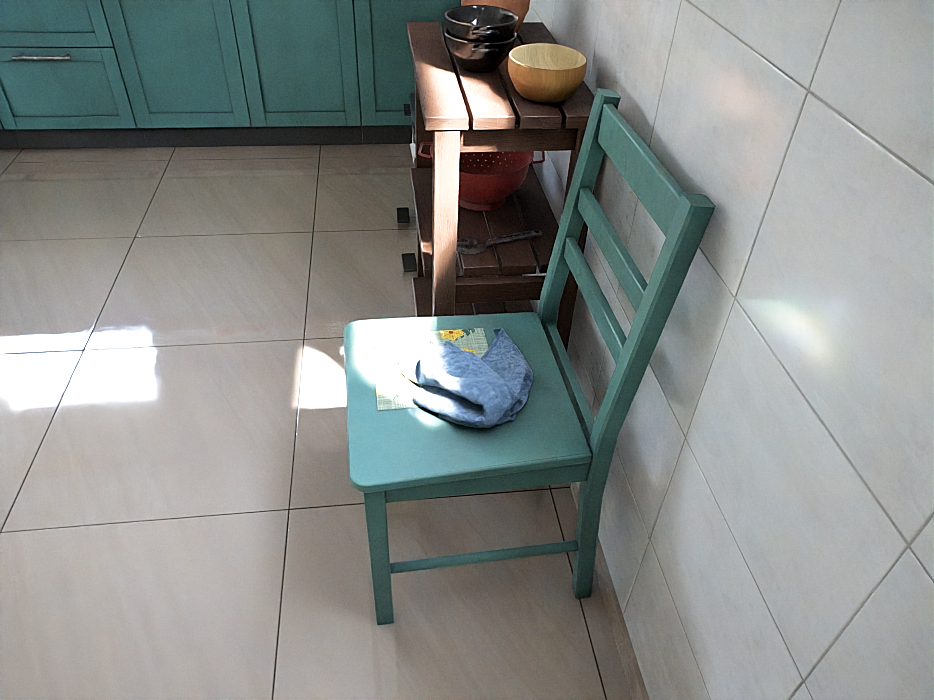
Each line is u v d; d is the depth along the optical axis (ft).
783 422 2.483
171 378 6.157
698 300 3.100
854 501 2.126
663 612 3.704
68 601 4.531
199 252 7.706
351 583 4.707
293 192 8.838
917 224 1.819
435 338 4.398
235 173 9.167
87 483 5.255
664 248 2.981
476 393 3.733
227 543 4.904
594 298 3.767
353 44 8.904
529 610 4.609
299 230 8.143
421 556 4.888
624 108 3.886
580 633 4.502
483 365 4.047
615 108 3.633
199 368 6.270
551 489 5.384
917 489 1.870
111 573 4.694
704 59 2.930
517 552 4.263
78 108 9.013
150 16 8.430
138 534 4.932
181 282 7.263
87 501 5.131
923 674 1.884
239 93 9.118
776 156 2.439
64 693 4.097
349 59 9.016
